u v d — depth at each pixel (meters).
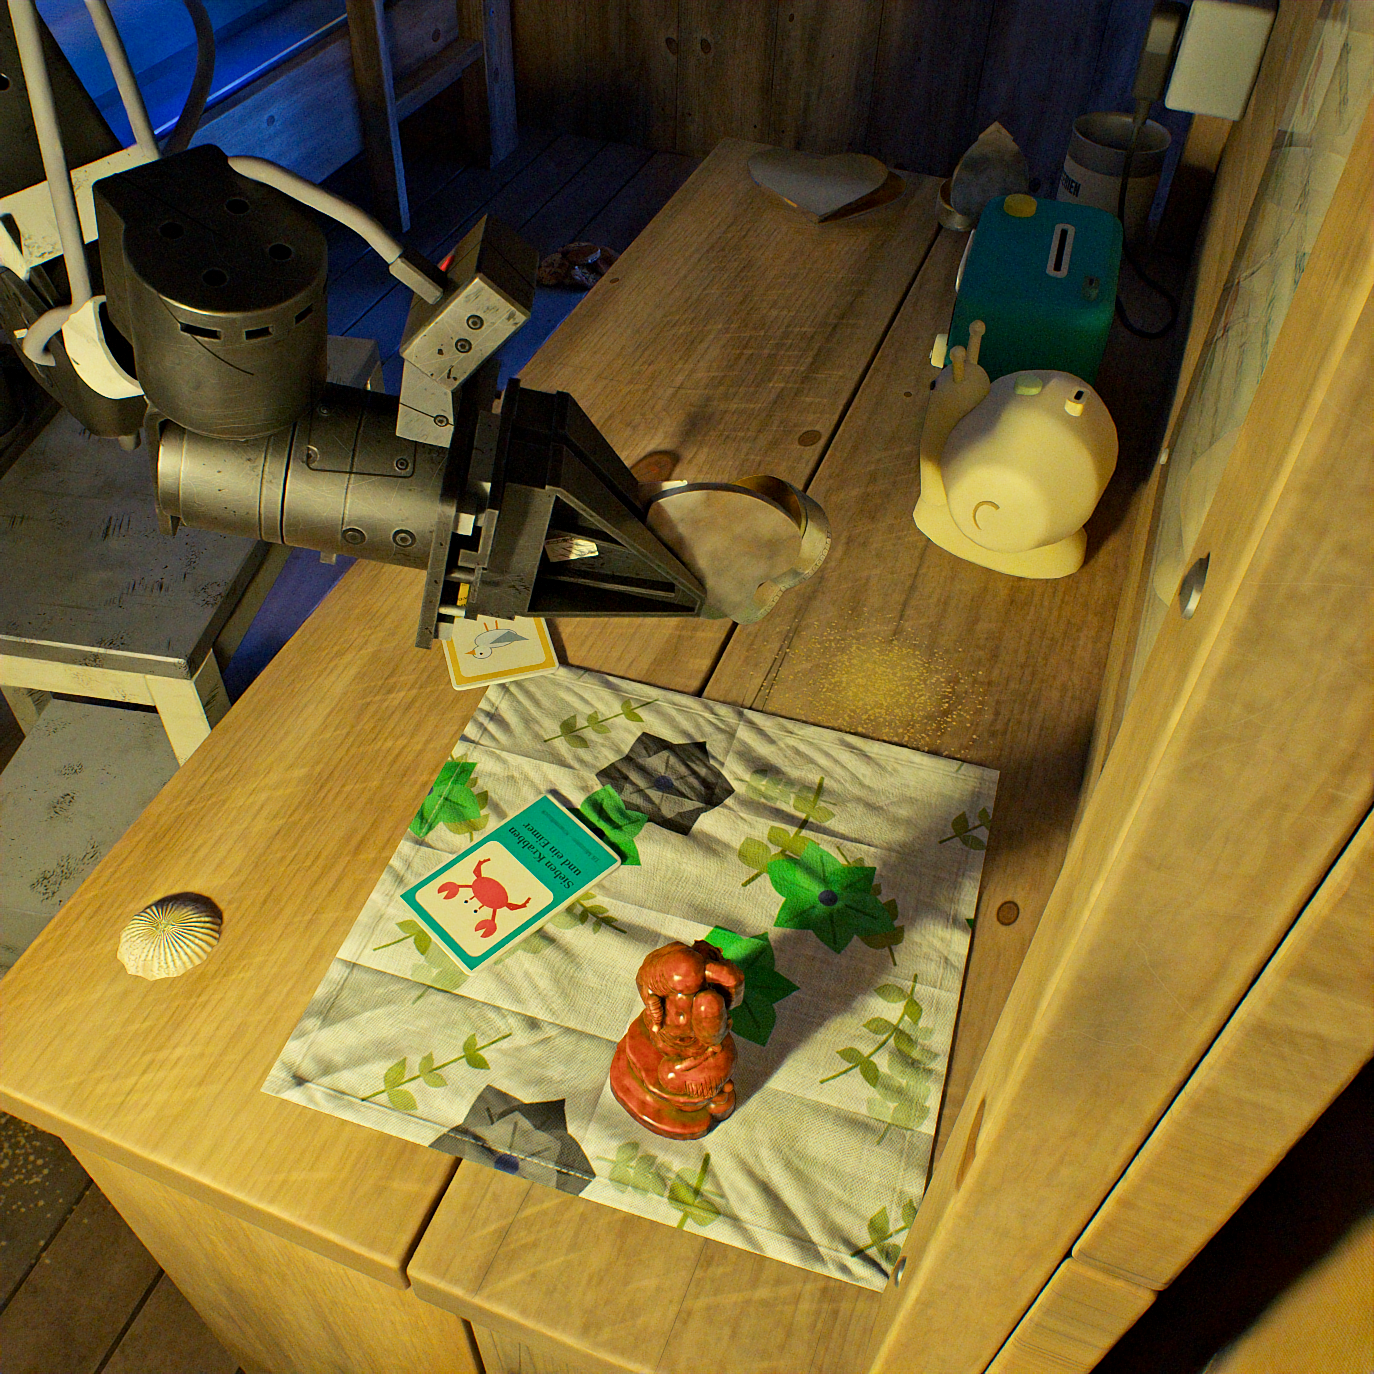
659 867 0.564
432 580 0.447
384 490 0.449
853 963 0.533
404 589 0.686
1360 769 0.159
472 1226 0.455
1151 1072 0.220
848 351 0.861
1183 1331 0.477
